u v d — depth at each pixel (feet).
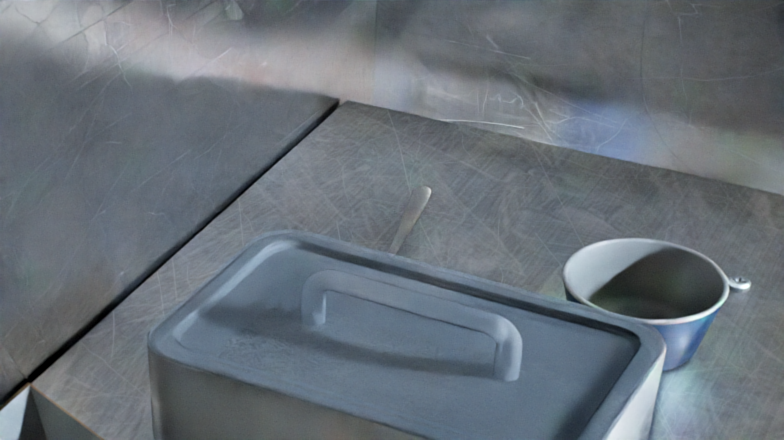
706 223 2.811
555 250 2.724
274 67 2.818
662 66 2.992
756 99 2.959
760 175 3.049
